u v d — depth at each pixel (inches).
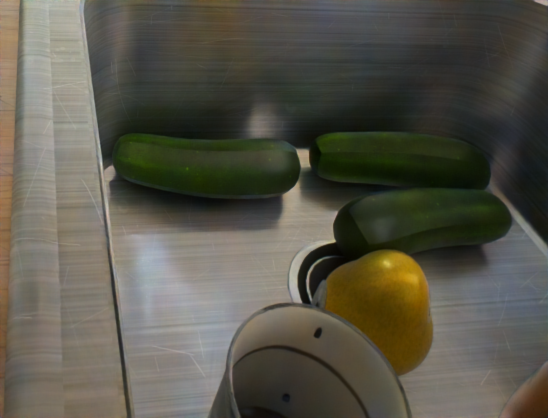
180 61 18.37
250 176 17.53
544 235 18.46
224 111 19.57
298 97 19.77
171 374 13.79
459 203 17.32
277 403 12.99
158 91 18.78
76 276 8.58
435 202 17.11
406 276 13.13
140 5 17.23
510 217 17.58
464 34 19.59
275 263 16.71
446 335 15.47
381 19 18.79
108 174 18.76
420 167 18.58
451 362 14.87
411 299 13.02
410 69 19.95
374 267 13.52
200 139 18.32
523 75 19.47
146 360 13.99
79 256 8.87
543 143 18.78
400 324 13.08
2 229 9.22
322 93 19.85
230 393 9.81
